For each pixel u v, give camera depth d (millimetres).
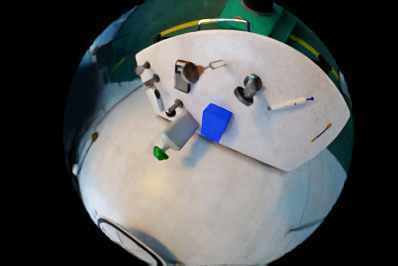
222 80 231
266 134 282
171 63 252
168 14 274
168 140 335
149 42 656
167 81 330
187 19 354
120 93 1064
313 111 126
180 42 176
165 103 461
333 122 73
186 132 389
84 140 381
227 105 287
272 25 125
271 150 319
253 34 98
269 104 207
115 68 1602
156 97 407
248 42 119
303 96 128
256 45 116
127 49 805
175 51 208
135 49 792
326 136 114
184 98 361
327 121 95
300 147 220
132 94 1025
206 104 329
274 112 214
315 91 92
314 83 83
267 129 266
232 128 352
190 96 337
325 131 113
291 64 100
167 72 292
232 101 267
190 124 408
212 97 293
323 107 92
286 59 100
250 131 314
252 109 249
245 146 389
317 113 117
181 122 378
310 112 135
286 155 286
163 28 461
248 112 265
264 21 128
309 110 134
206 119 309
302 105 144
